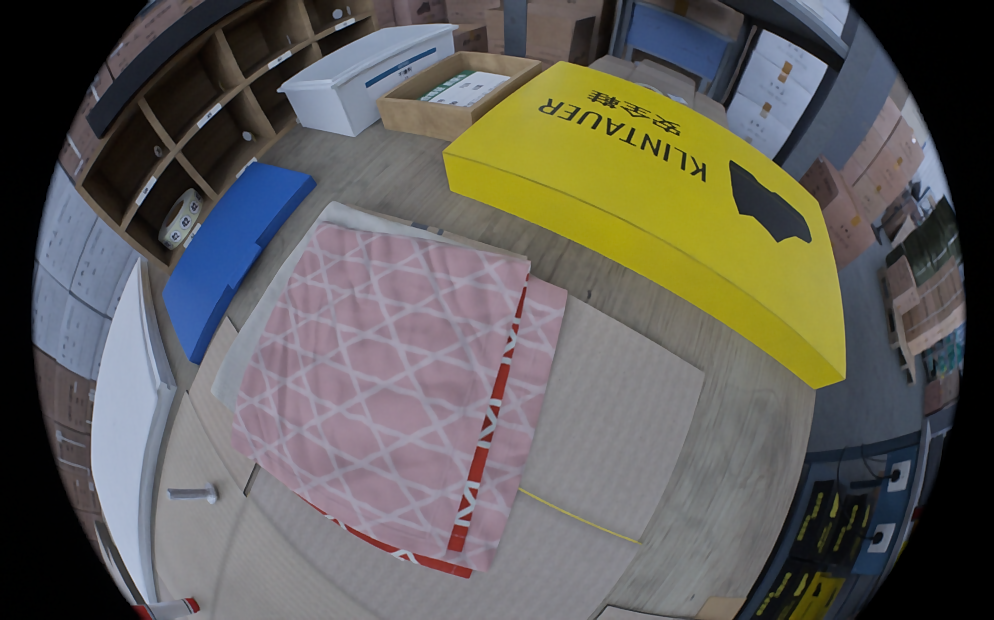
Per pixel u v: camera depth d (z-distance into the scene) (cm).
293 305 14.5
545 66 104.2
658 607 8.6
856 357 83.8
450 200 18.7
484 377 13.1
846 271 108.8
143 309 14.4
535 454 12.6
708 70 60.3
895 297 77.9
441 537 10.5
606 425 13.0
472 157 15.5
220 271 16.1
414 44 19.9
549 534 11.1
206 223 18.8
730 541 9.7
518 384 13.4
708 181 15.1
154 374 11.8
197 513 9.6
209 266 16.4
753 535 9.5
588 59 124.3
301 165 22.0
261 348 13.2
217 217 18.8
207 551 8.4
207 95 17.0
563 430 13.0
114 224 8.0
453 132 20.3
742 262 12.6
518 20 25.2
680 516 10.9
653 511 11.1
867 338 87.0
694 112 19.2
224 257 16.6
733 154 16.9
